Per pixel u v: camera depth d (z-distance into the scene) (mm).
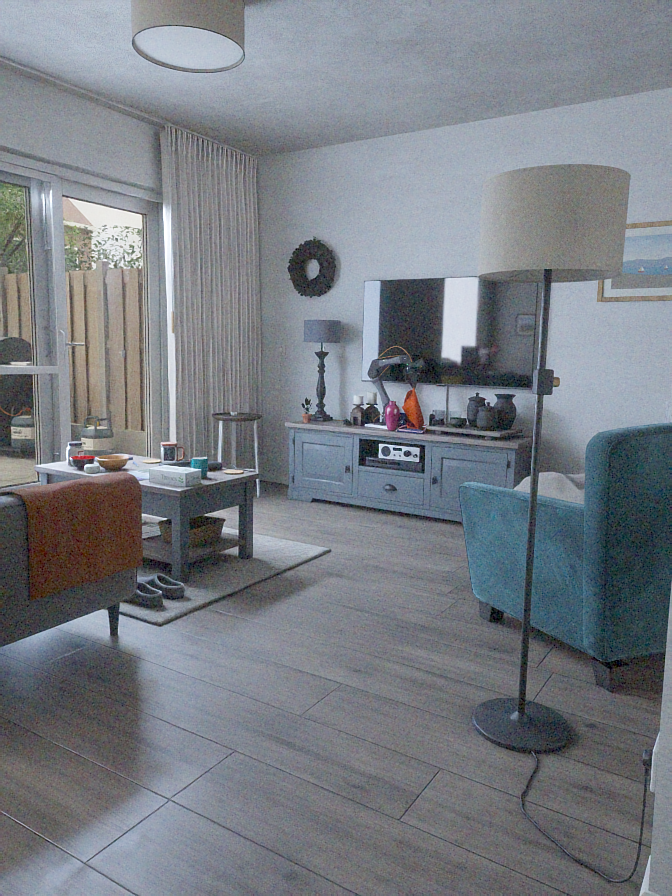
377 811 1681
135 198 4852
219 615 2860
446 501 4410
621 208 1747
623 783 1817
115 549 2524
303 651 2539
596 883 1480
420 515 4652
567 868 1518
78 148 4275
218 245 5112
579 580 2313
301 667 2413
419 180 4759
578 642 2400
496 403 4431
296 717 2090
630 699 2252
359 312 5115
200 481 3267
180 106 4357
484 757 1911
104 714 2090
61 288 4315
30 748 1915
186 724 2042
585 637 2354
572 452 4401
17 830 1601
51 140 4121
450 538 4101
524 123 4353
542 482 2666
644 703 2230
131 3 2860
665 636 2344
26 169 4060
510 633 2745
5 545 2171
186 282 4897
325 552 3744
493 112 4342
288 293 5435
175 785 1764
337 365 5264
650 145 3998
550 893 1448
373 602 3041
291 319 5446
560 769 1868
